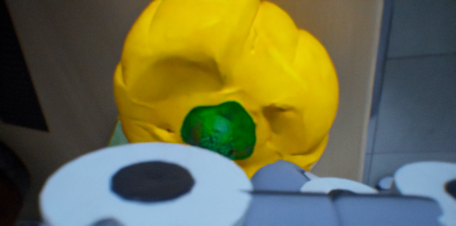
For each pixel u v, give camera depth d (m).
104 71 0.229
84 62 0.227
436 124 1.207
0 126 0.283
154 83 0.156
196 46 0.140
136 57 0.150
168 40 0.141
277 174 0.110
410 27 0.993
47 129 0.276
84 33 0.212
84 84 0.240
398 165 1.365
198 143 0.175
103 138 0.275
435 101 1.145
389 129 1.251
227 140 0.159
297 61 0.154
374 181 1.447
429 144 1.271
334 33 0.189
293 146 0.170
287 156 0.175
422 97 1.142
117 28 0.206
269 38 0.150
